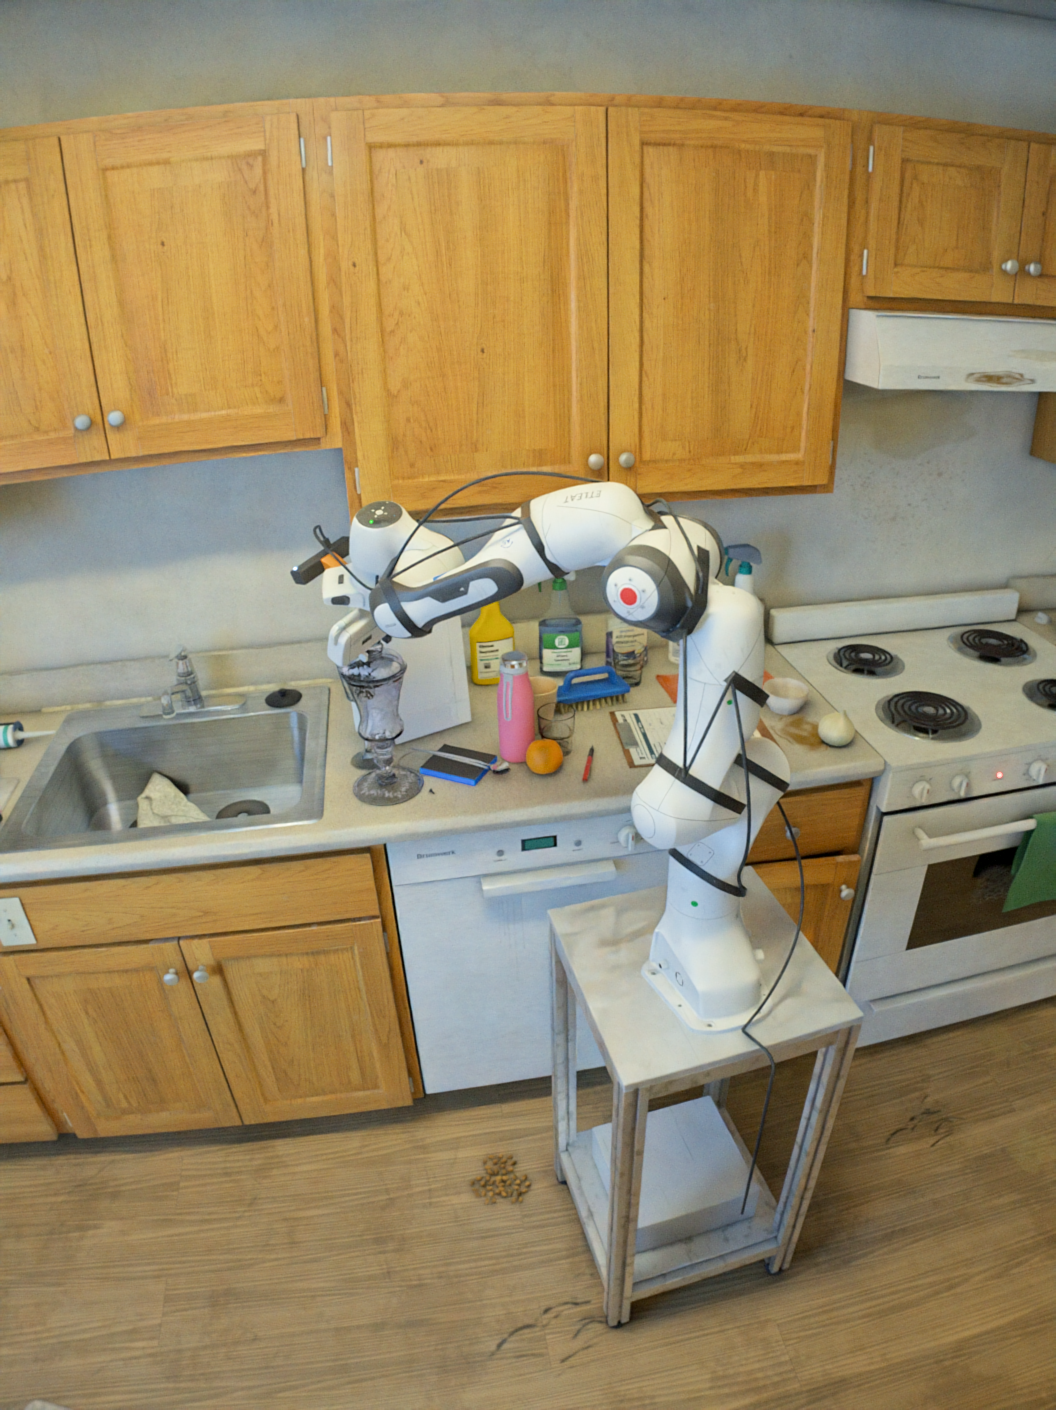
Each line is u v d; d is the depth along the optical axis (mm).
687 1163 1625
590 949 1416
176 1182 1830
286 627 2033
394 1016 1793
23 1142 1896
